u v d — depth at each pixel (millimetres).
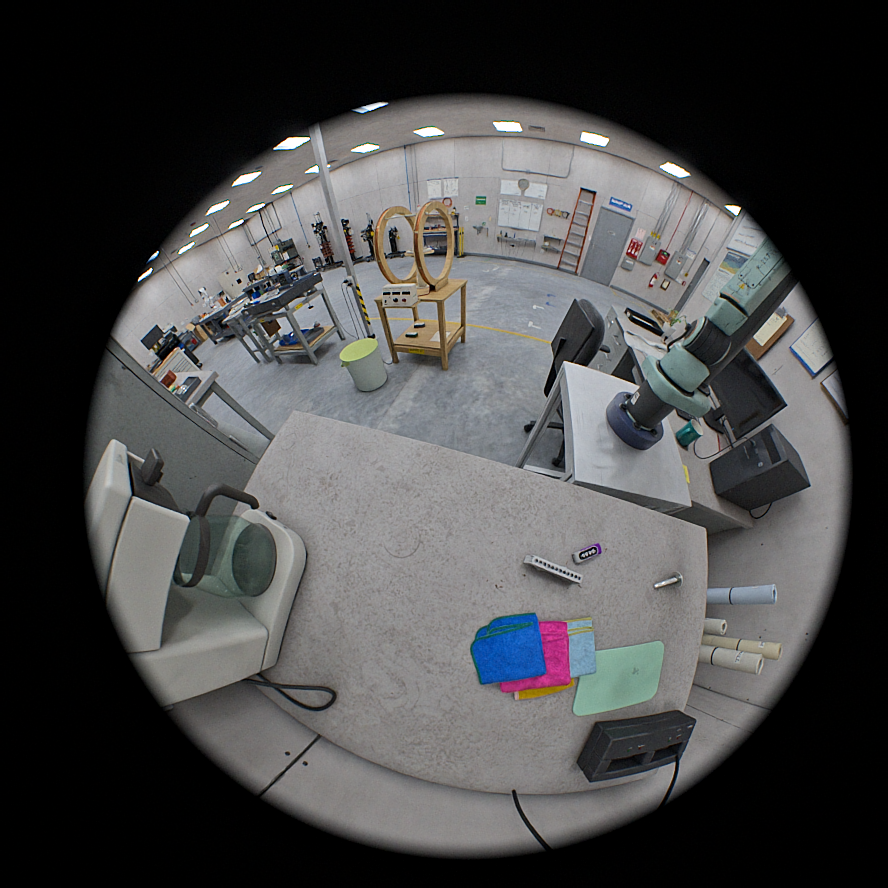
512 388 1685
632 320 1123
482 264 3798
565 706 194
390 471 356
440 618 261
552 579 285
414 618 259
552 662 209
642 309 3392
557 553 302
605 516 327
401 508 329
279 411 1600
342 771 106
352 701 191
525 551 304
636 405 389
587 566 292
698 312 809
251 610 201
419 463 363
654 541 304
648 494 383
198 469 246
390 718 185
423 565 293
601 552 293
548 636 235
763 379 342
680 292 2949
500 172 2007
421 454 371
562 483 352
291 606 248
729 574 513
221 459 302
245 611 191
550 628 244
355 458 366
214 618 130
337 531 308
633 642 231
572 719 181
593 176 1487
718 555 615
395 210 712
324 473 351
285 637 222
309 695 183
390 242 4056
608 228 2529
